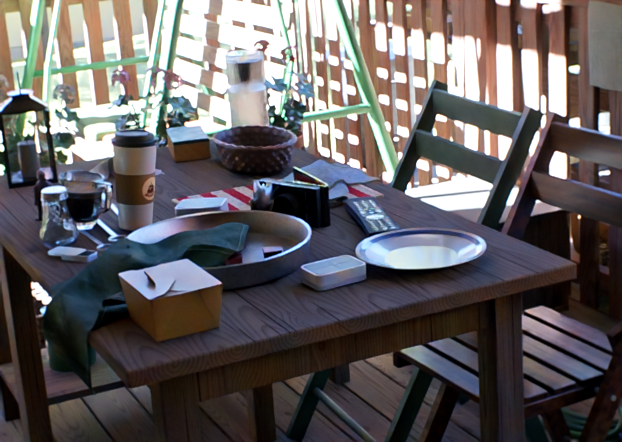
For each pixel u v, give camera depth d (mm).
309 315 1684
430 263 1840
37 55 4927
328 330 1653
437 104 2833
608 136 2278
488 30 3681
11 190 2477
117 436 3037
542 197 2412
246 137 2608
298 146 3132
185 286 1642
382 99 4389
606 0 3174
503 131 2579
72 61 4994
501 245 1919
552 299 3495
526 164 3644
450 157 2714
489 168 2562
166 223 2041
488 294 1756
